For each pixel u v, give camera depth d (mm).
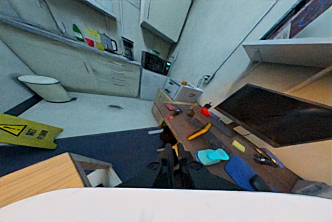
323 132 304
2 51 680
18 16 815
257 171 362
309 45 304
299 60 402
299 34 432
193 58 1073
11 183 150
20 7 791
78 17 941
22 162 525
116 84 1321
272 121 408
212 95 887
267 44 383
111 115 1135
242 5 615
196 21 983
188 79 1189
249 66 557
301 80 438
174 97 829
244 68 637
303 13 330
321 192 303
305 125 333
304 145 447
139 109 1499
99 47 948
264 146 579
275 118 399
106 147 770
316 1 306
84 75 1093
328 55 313
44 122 768
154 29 1102
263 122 435
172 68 1536
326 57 325
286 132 374
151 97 1824
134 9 1023
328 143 392
